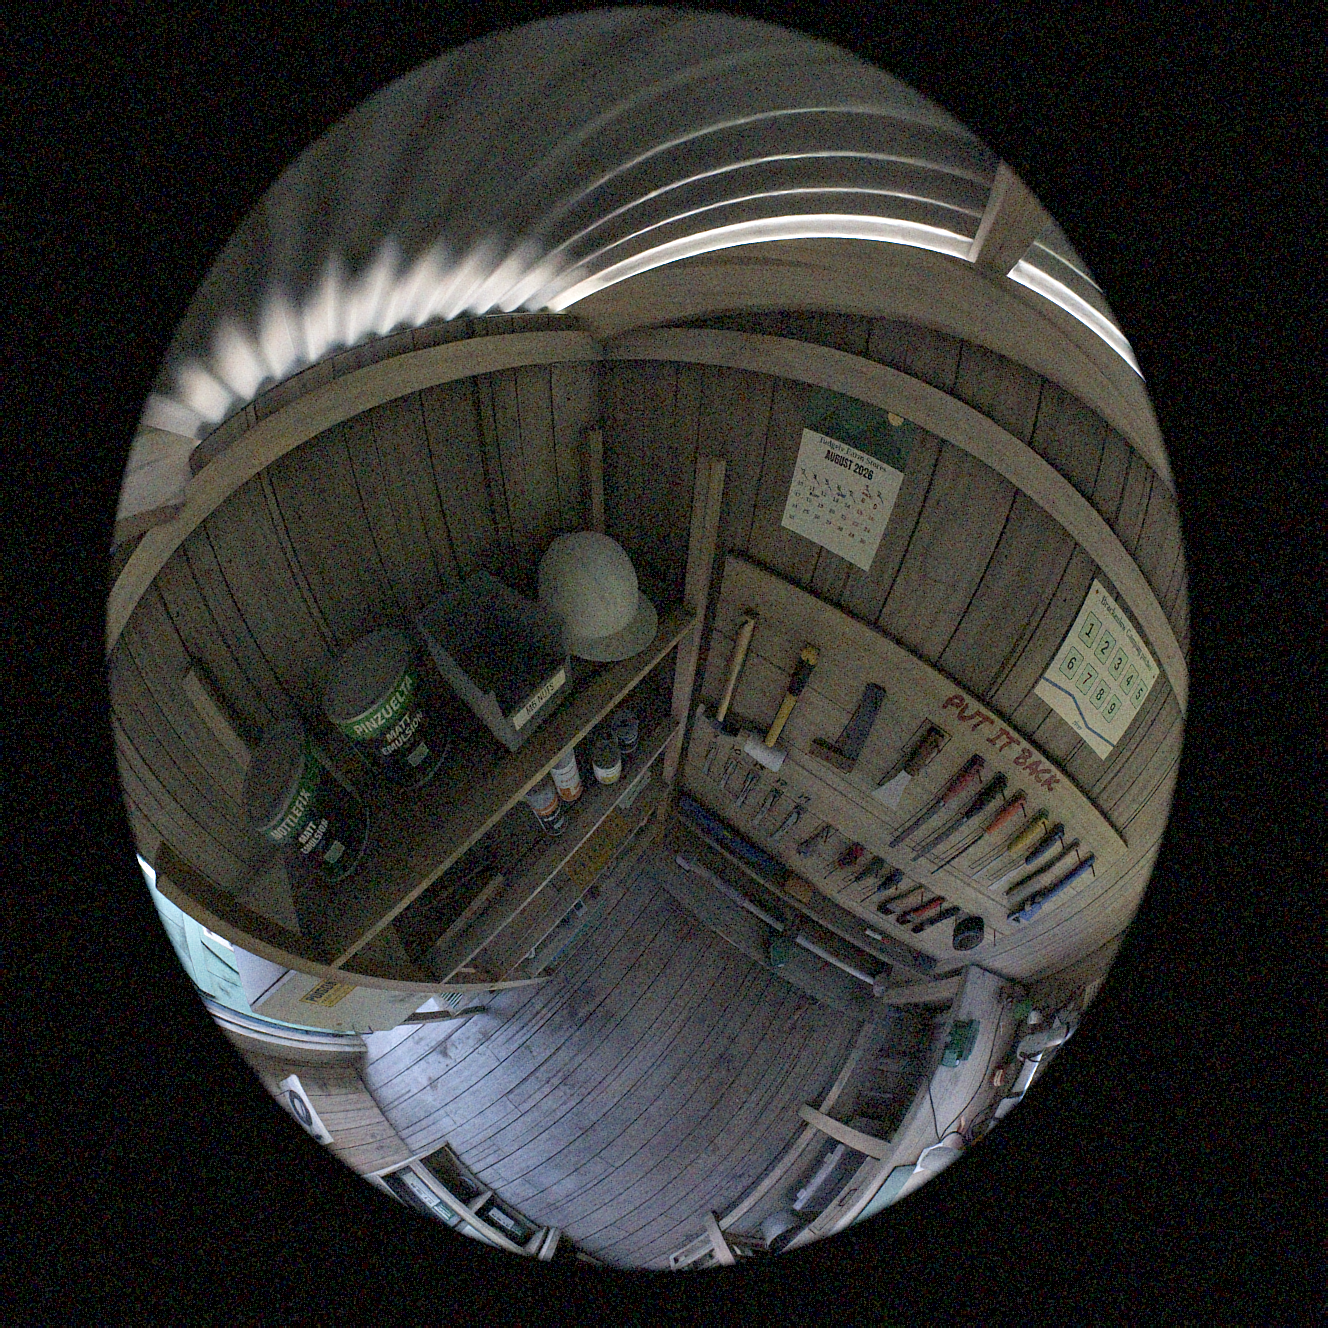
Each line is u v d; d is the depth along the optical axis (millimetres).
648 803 1087
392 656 344
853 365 307
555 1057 891
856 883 753
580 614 556
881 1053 606
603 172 155
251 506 192
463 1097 581
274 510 231
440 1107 474
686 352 454
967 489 284
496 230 229
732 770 921
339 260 110
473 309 455
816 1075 738
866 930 760
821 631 543
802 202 187
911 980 762
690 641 721
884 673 482
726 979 1225
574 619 562
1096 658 152
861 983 780
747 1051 926
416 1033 769
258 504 203
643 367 543
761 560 587
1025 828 296
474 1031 898
